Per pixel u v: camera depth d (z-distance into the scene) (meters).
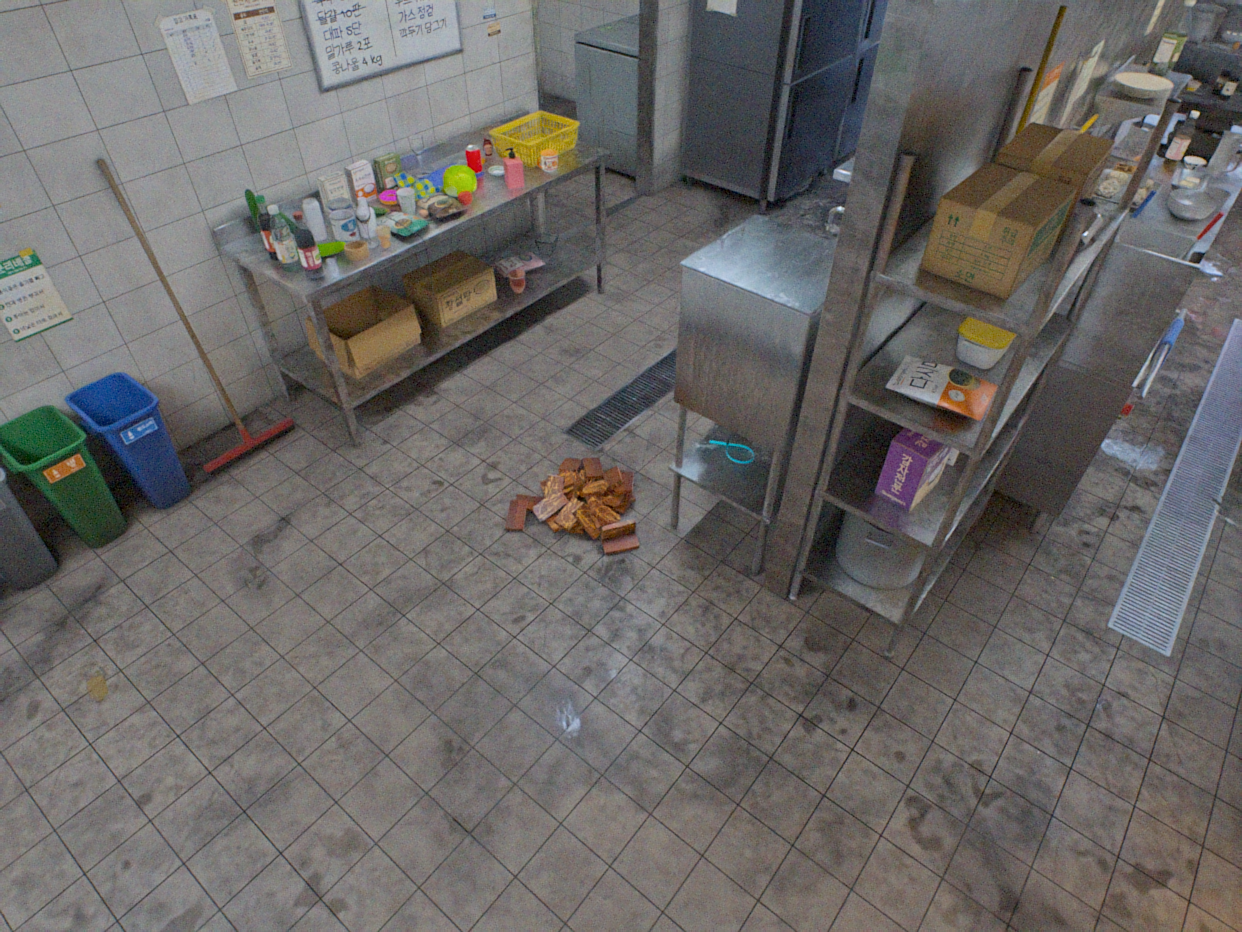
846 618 2.983
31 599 2.991
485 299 4.114
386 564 3.143
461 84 3.940
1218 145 3.897
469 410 3.861
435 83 3.817
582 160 4.017
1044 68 2.397
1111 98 3.443
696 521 3.339
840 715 2.687
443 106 3.914
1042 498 3.159
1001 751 2.599
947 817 2.438
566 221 5.364
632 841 2.371
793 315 2.281
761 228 2.619
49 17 2.543
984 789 2.504
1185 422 3.875
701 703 2.713
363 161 3.549
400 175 3.666
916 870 2.322
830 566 2.912
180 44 2.874
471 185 3.626
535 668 2.805
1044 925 2.218
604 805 2.450
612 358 4.198
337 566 3.131
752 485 2.993
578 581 3.094
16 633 2.878
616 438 3.724
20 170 2.664
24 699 2.684
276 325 3.720
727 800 2.467
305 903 2.232
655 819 2.421
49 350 2.987
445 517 3.335
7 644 2.843
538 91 4.366
